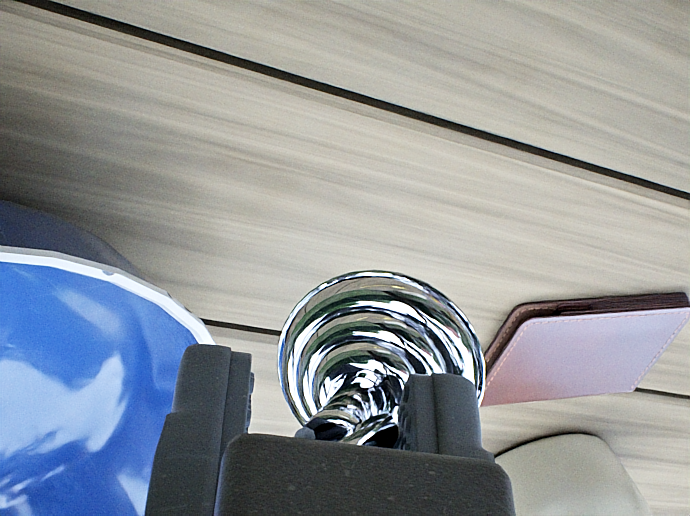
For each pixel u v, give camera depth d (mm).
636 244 698
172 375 580
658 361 803
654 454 900
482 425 796
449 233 641
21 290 571
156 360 584
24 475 631
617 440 867
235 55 515
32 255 454
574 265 695
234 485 157
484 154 604
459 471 164
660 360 802
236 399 223
